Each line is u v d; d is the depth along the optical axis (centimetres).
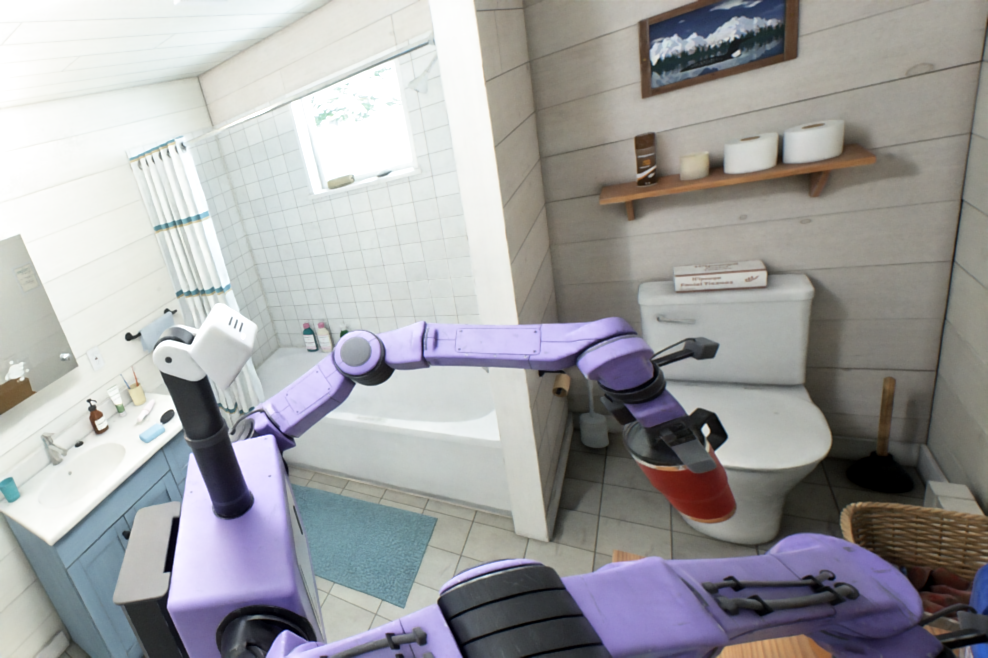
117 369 243.5
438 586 186.1
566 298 215.9
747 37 152.2
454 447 203.3
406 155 243.9
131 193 252.9
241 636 54.8
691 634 32.7
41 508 181.9
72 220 227.3
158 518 82.8
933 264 148.2
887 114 142.1
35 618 209.0
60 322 221.4
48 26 136.8
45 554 179.8
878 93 141.5
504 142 155.7
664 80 167.7
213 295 252.2
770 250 169.2
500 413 177.2
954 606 40.9
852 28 139.7
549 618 32.7
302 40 242.3
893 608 38.4
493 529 200.8
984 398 133.5
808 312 157.4
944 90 134.5
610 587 35.1
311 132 270.3
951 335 148.0
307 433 258.8
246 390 268.5
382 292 272.8
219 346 57.9
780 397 159.8
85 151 233.6
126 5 142.2
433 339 77.7
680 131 170.9
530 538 191.6
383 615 182.8
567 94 186.1
